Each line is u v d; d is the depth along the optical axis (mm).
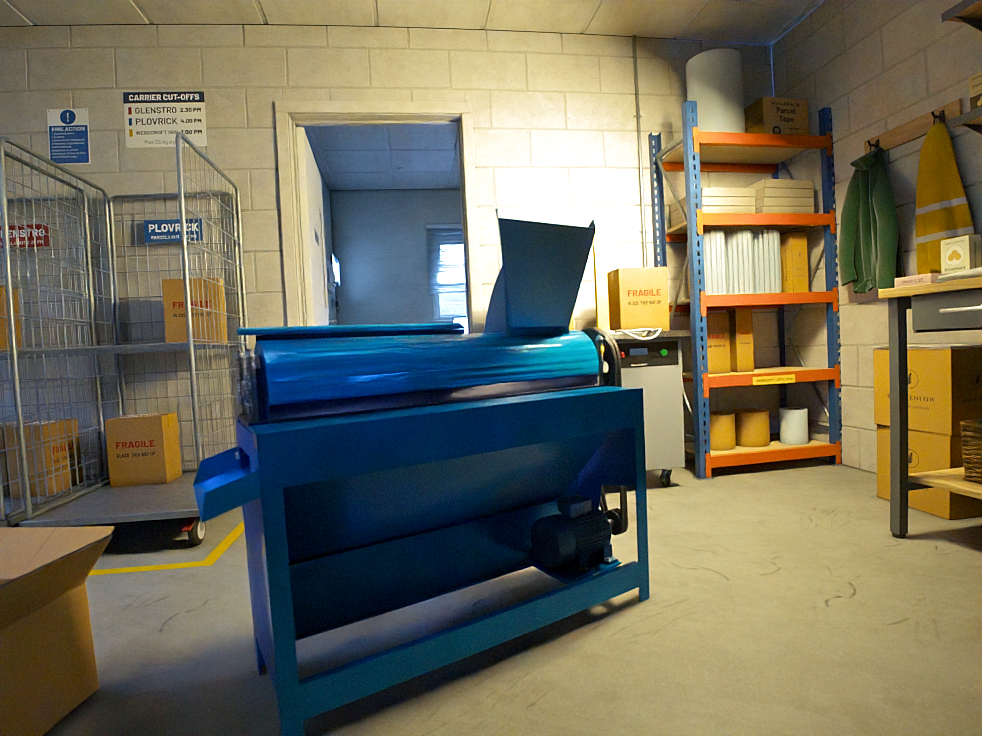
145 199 2755
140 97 2729
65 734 1042
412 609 1544
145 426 2523
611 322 2829
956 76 2142
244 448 1134
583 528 1531
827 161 2840
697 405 2784
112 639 1424
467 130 2979
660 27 3031
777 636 1292
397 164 5119
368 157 4889
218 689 1191
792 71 3093
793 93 3100
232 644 1385
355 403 1203
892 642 1225
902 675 1101
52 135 2670
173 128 2760
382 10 2759
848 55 2683
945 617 1310
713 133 2727
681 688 1121
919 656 1161
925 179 2255
